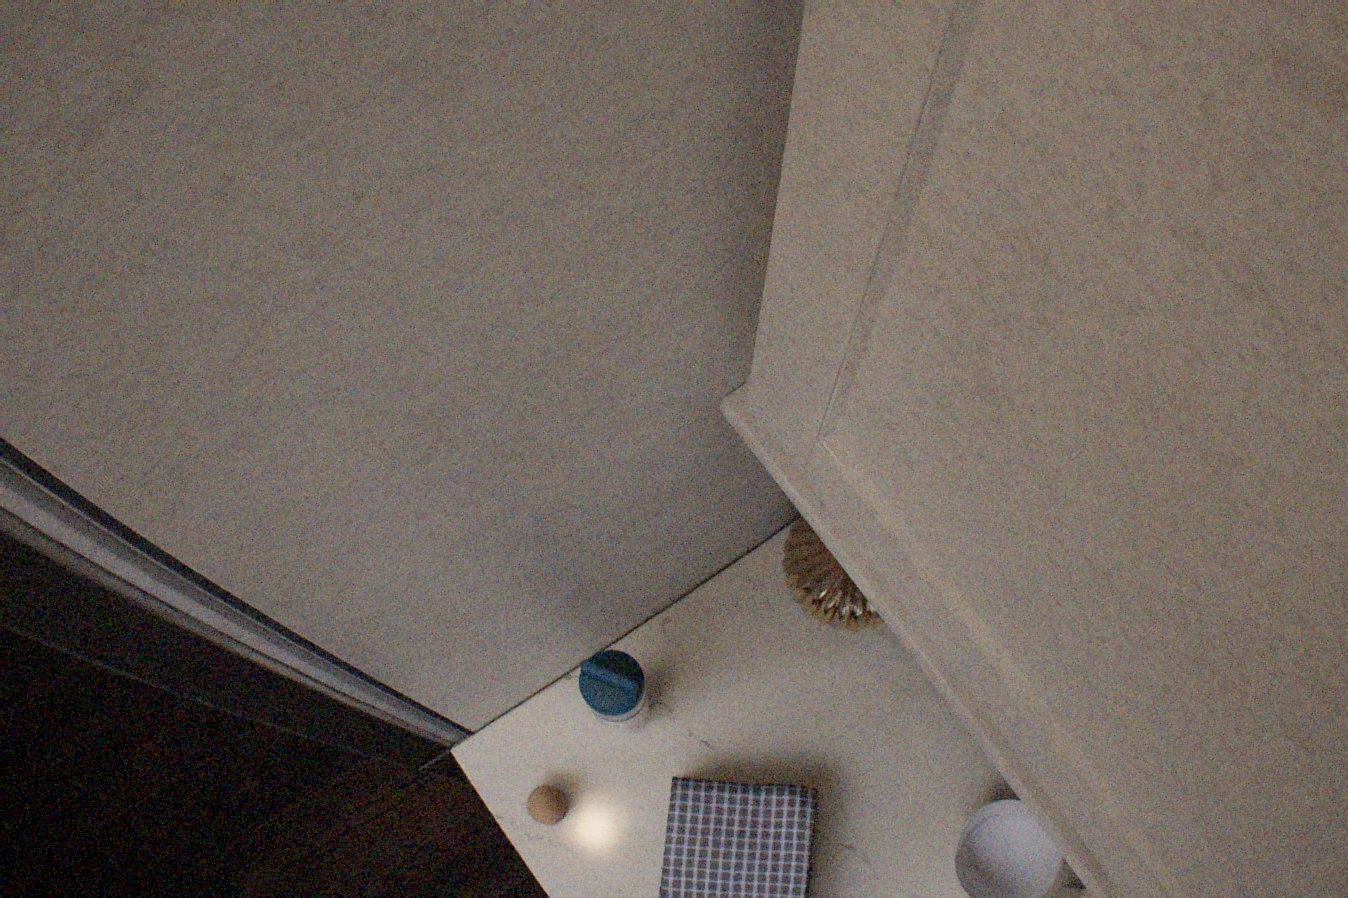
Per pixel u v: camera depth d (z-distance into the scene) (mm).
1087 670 411
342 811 1810
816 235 397
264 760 1846
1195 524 289
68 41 178
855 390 473
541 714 1010
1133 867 450
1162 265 244
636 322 474
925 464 450
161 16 191
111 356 268
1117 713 405
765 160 421
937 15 252
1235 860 364
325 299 317
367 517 464
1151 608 338
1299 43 163
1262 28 170
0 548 362
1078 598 386
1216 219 216
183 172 234
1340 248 184
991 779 978
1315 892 312
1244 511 263
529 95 298
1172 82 204
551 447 533
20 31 167
